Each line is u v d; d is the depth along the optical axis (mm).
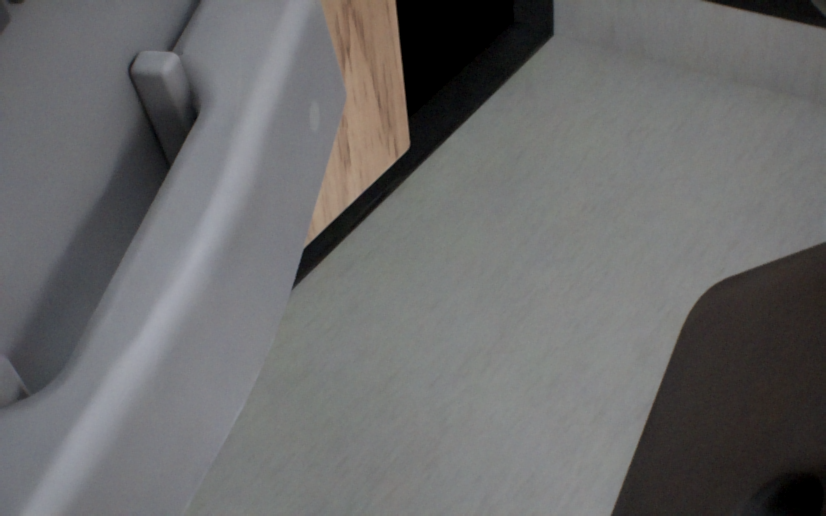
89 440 261
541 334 1973
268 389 1939
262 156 309
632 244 2106
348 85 468
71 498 256
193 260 286
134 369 270
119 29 316
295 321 2042
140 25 324
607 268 2069
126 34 319
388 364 1955
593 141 2319
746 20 2330
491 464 1796
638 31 2472
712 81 2423
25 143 286
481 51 2545
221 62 326
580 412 1851
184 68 329
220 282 290
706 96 2389
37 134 289
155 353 274
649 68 2472
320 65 347
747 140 2282
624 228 2137
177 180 302
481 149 2331
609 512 1718
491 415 1862
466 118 2397
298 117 331
